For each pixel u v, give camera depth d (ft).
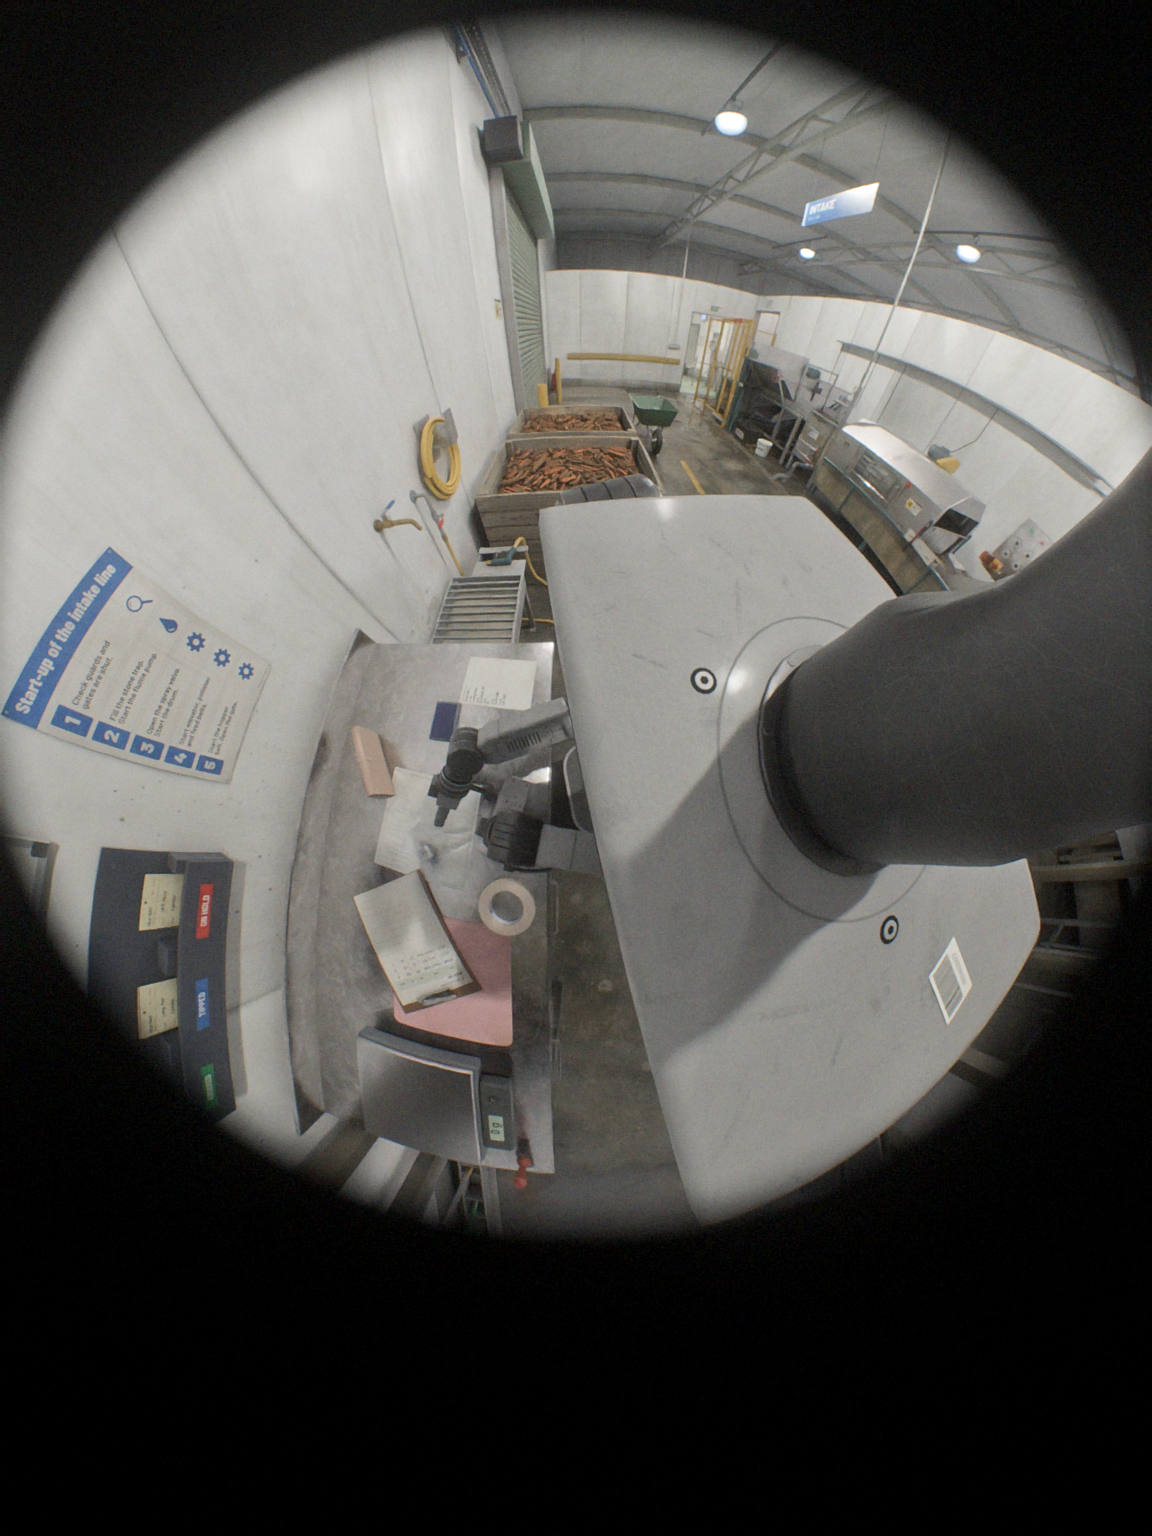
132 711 0.478
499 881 1.522
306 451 1.662
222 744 1.013
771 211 7.016
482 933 1.324
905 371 5.798
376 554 2.877
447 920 1.354
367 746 1.871
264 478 1.320
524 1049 0.802
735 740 0.233
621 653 0.287
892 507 6.144
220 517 1.030
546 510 0.435
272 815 1.264
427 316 2.835
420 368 3.088
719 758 0.225
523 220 5.431
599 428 7.756
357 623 2.587
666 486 9.842
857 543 8.512
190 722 0.820
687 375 25.931
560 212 11.808
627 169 6.060
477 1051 0.756
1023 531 2.115
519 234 5.416
